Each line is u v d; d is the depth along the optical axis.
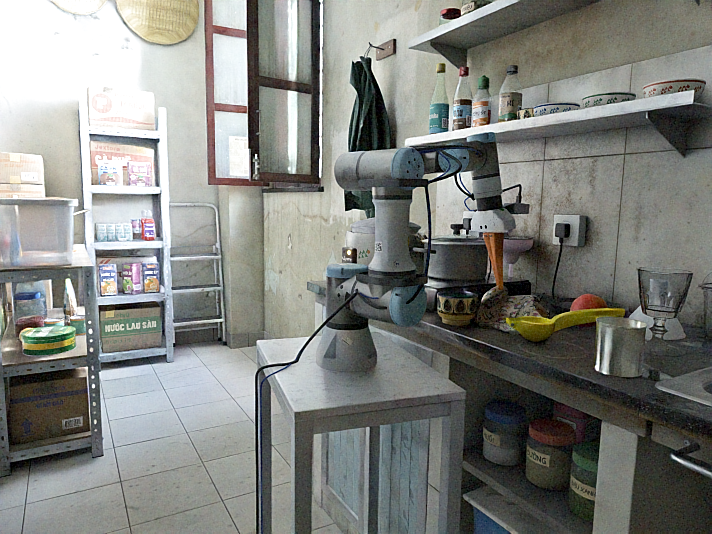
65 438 2.044
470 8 1.534
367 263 1.556
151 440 2.250
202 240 3.728
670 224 1.191
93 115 2.994
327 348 1.020
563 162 1.436
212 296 3.815
